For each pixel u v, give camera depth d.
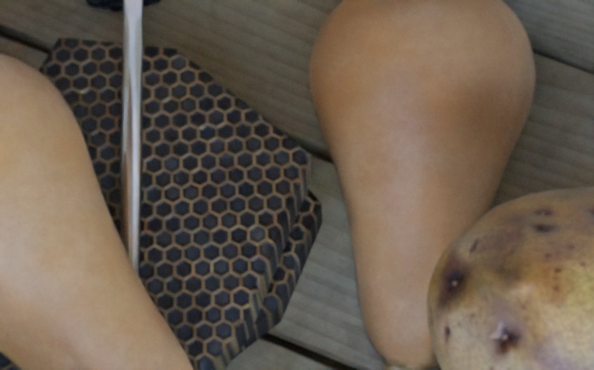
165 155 0.388
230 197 0.383
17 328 0.330
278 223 0.381
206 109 0.392
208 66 0.450
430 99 0.379
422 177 0.384
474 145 0.386
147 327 0.338
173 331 0.370
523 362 0.268
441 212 0.387
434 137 0.382
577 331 0.264
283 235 0.389
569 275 0.264
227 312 0.371
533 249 0.270
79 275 0.330
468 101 0.381
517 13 0.435
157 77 0.396
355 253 0.400
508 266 0.270
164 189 0.384
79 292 0.329
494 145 0.392
